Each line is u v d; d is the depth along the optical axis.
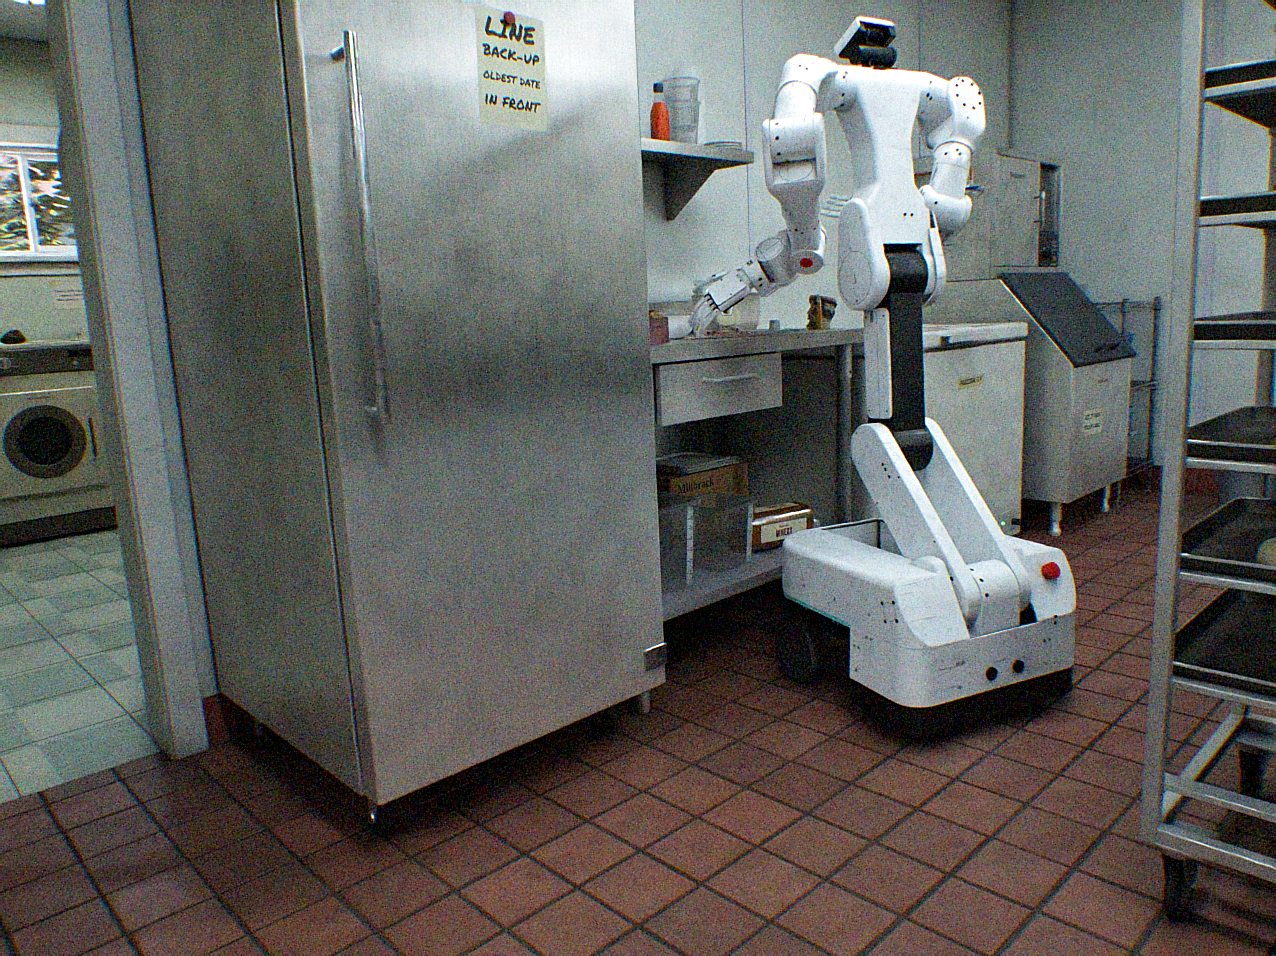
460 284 1.618
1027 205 3.847
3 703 2.513
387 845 1.751
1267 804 1.293
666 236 3.087
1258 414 1.597
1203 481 4.315
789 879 1.589
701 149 2.736
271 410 1.670
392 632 1.593
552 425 1.792
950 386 3.149
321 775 2.038
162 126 1.856
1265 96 1.248
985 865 1.597
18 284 4.926
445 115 1.563
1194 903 1.459
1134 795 1.789
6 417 4.334
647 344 1.946
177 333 1.982
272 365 1.635
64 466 4.523
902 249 2.225
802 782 1.913
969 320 3.810
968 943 1.403
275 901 1.590
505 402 1.710
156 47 1.815
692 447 3.279
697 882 1.599
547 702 1.853
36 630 3.143
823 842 1.694
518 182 1.680
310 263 1.462
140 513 2.031
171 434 2.073
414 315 1.562
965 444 3.266
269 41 1.447
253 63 1.502
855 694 2.153
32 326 4.992
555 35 1.703
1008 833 1.689
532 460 1.766
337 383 1.479
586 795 1.904
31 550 4.360
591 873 1.635
